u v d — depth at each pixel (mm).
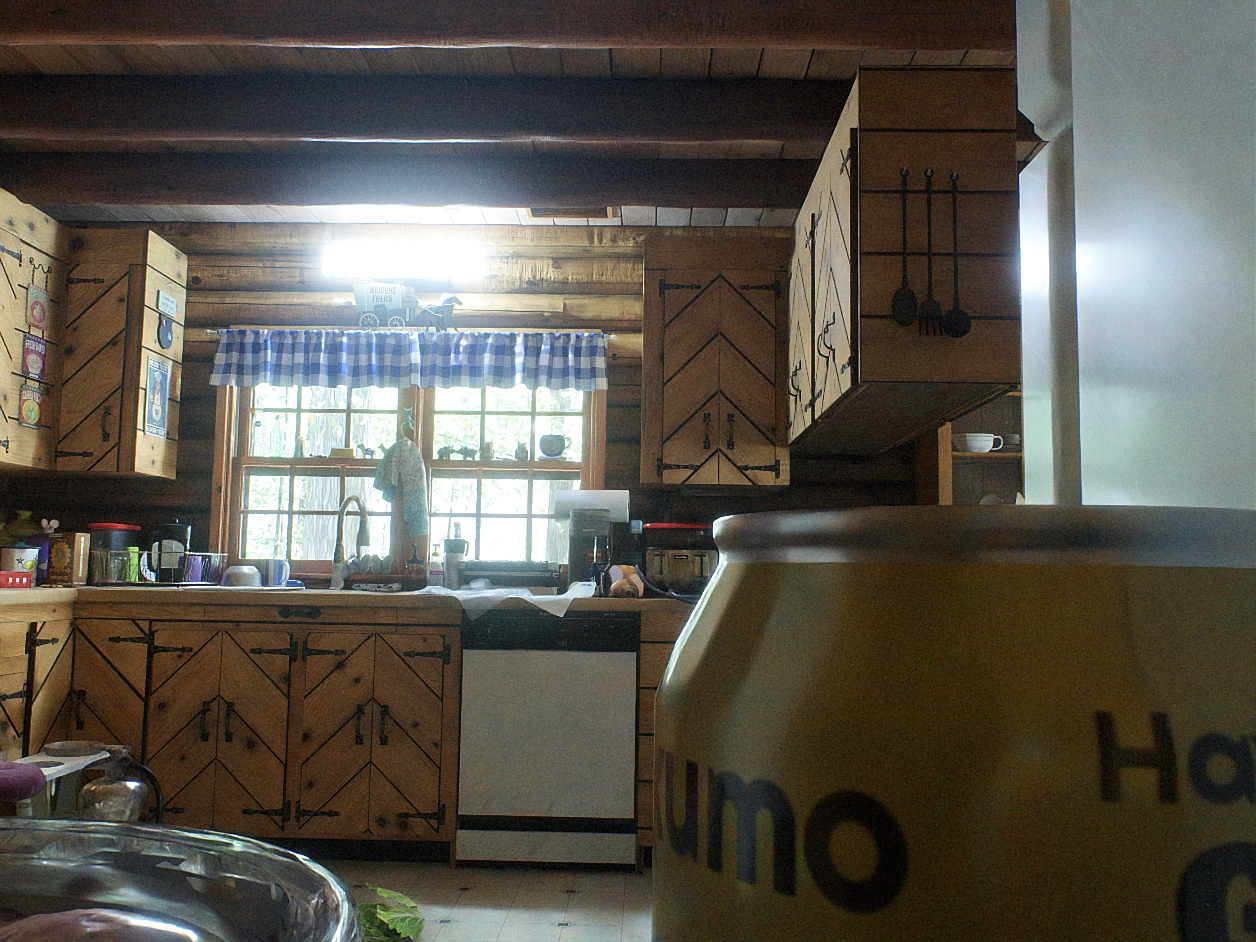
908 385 2752
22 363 3983
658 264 4187
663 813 99
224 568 4487
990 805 75
